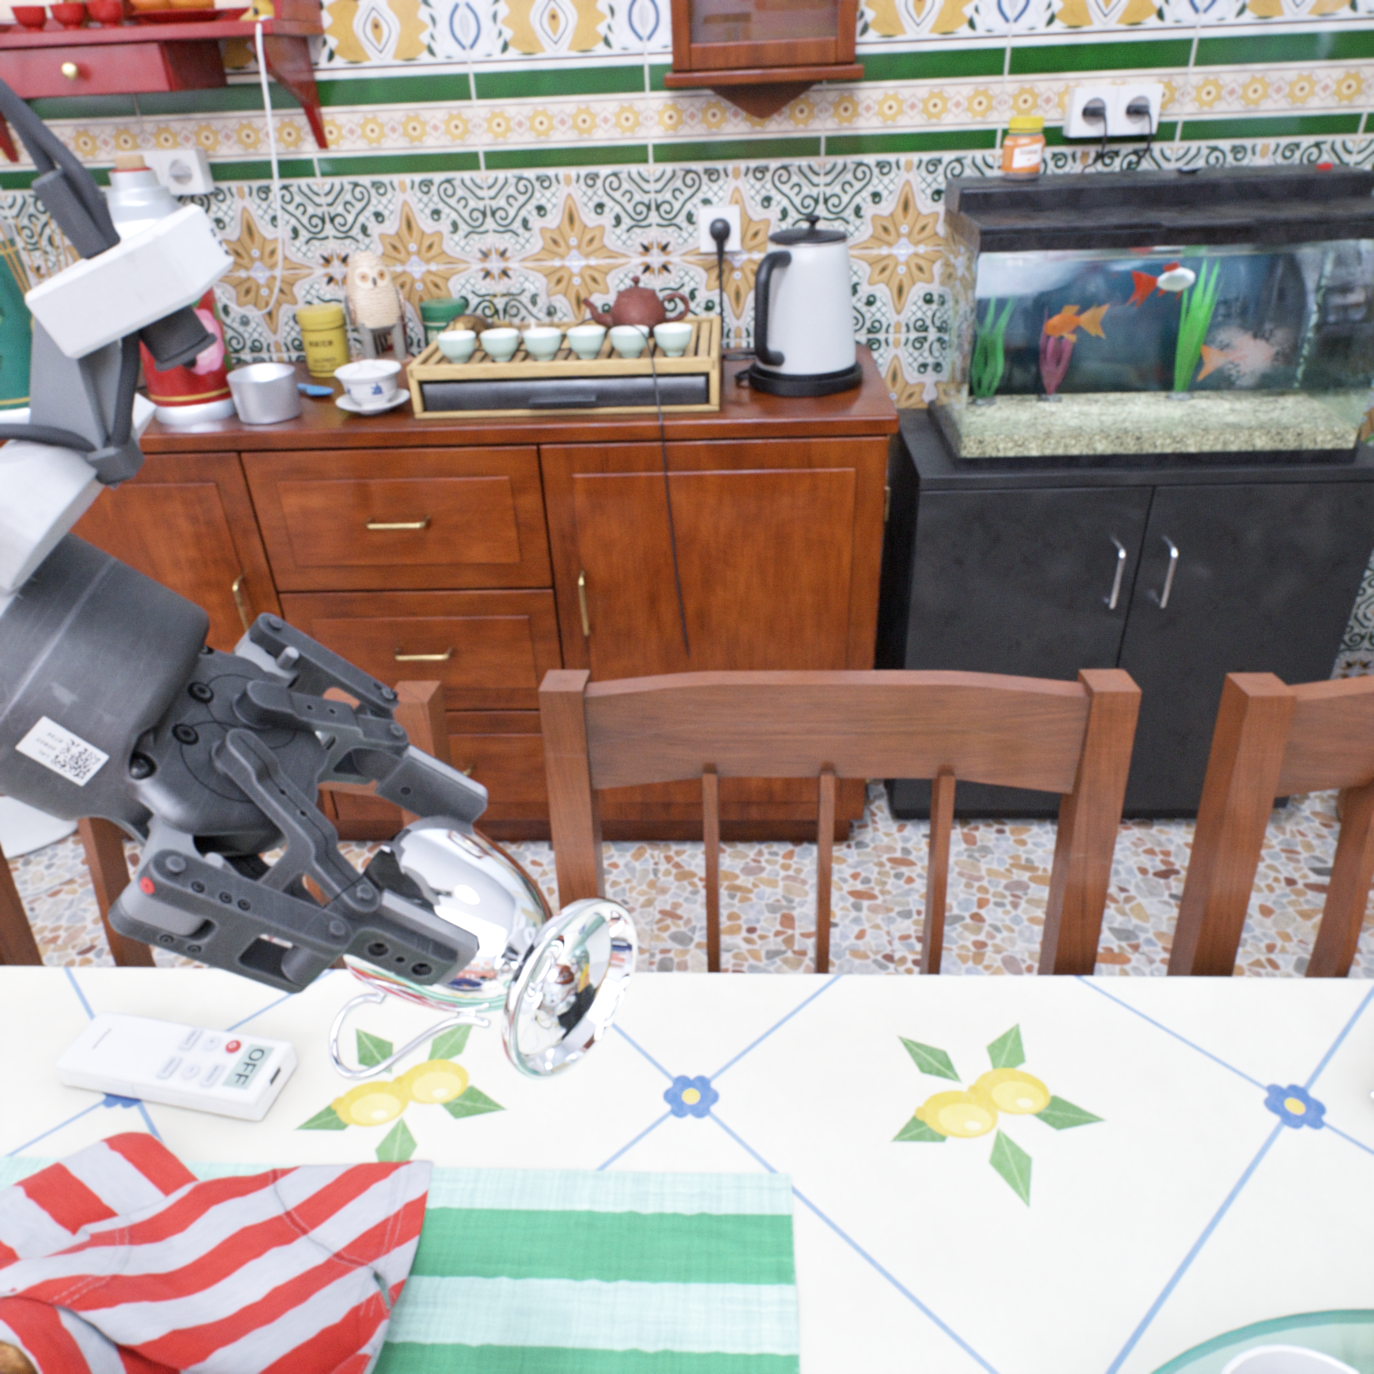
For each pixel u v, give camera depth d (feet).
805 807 6.169
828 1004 2.292
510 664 5.732
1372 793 2.367
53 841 6.805
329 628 5.669
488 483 5.179
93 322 0.782
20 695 0.896
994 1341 1.687
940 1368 1.656
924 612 5.700
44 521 0.790
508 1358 1.693
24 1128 2.107
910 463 5.598
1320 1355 1.240
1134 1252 1.800
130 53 4.922
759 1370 1.661
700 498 5.164
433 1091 2.140
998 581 5.580
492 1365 1.685
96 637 0.927
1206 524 5.352
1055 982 2.316
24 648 0.893
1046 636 5.740
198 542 5.434
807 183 5.673
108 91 5.011
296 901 0.970
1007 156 5.219
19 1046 2.286
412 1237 1.860
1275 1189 1.886
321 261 6.016
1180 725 6.000
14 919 2.727
